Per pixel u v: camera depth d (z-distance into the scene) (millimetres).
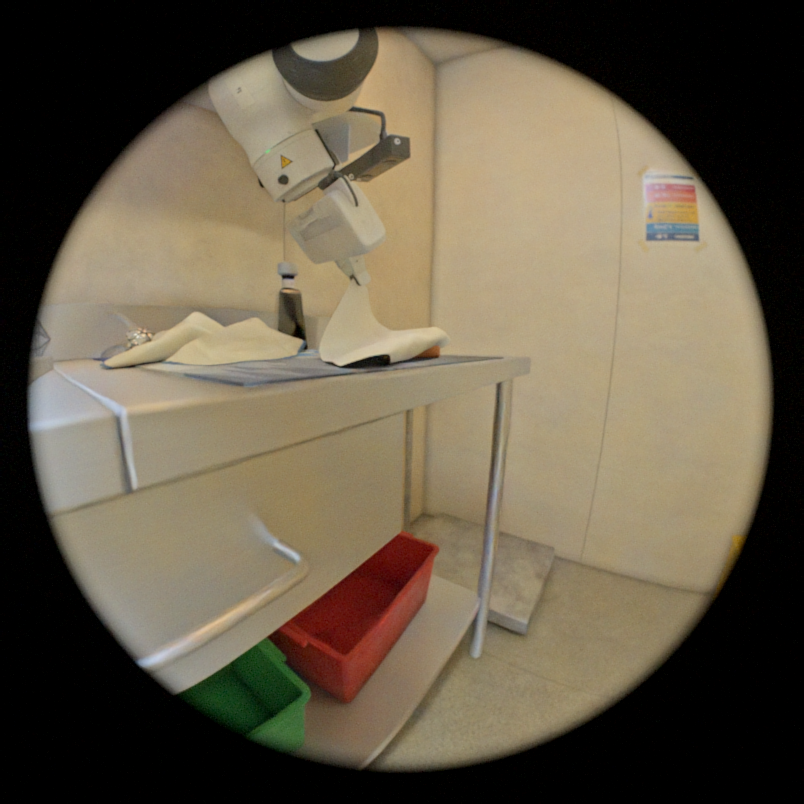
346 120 717
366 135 783
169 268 634
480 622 874
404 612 716
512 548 1326
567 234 1195
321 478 252
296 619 769
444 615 805
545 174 1199
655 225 1019
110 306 528
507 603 1023
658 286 1050
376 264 1197
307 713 535
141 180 549
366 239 346
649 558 1168
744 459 945
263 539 212
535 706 726
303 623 758
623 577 1215
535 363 1338
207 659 180
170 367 293
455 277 1482
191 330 356
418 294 1465
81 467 114
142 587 148
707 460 1025
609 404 1200
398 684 612
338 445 264
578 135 1100
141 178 548
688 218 950
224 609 190
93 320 507
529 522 1441
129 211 546
